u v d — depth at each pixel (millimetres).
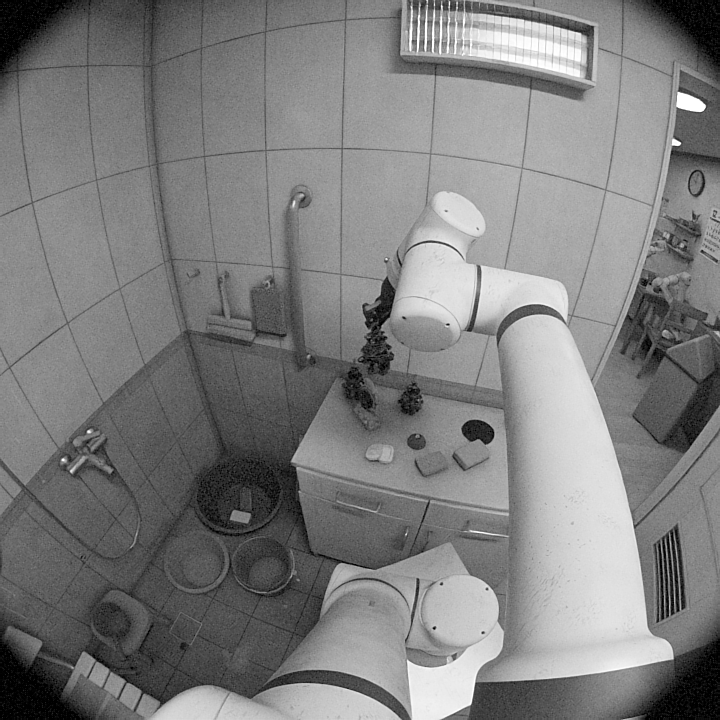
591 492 184
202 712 90
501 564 1047
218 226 1122
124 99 773
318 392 1428
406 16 557
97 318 959
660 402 1937
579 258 847
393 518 1018
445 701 519
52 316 775
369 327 791
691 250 2431
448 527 973
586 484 190
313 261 1105
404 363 1227
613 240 781
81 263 846
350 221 996
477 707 115
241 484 1760
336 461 1013
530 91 643
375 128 819
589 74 521
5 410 630
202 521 1545
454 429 1129
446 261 472
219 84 822
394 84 734
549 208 803
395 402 1235
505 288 438
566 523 175
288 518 1617
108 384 1050
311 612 1217
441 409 1209
